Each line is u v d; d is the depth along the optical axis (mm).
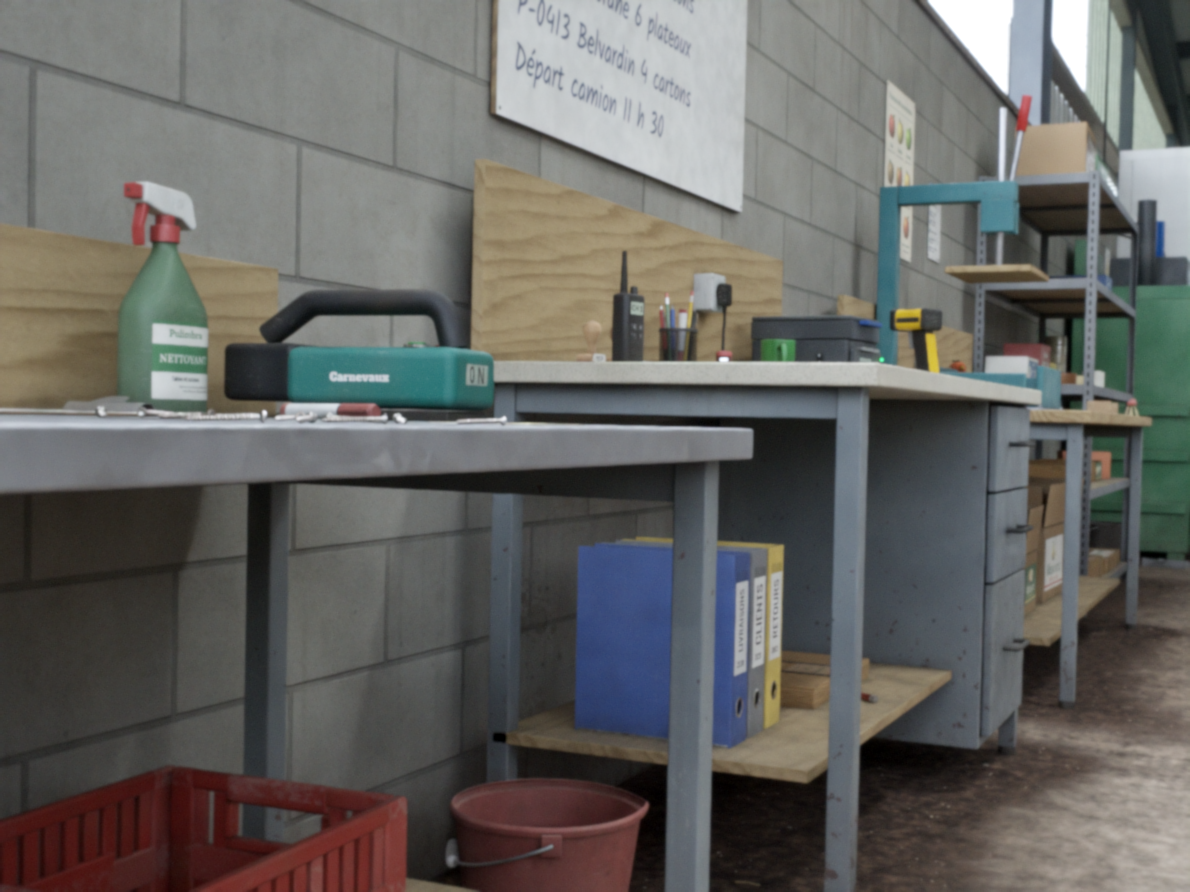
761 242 3990
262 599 1899
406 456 1021
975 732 3212
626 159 3132
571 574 2990
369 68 2286
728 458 1611
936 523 3242
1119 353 9128
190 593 1949
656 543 2626
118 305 1700
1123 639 5643
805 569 3372
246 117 2022
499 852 2007
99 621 1801
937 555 3242
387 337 2354
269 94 2066
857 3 4776
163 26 1869
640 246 3051
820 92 4438
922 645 3259
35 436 718
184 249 1918
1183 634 5819
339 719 2267
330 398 1699
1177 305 8980
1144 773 3448
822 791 3212
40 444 721
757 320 3527
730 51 3682
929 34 5712
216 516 1991
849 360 3422
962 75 6293
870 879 2599
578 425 1480
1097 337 9182
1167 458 8989
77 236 1640
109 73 1787
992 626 3220
